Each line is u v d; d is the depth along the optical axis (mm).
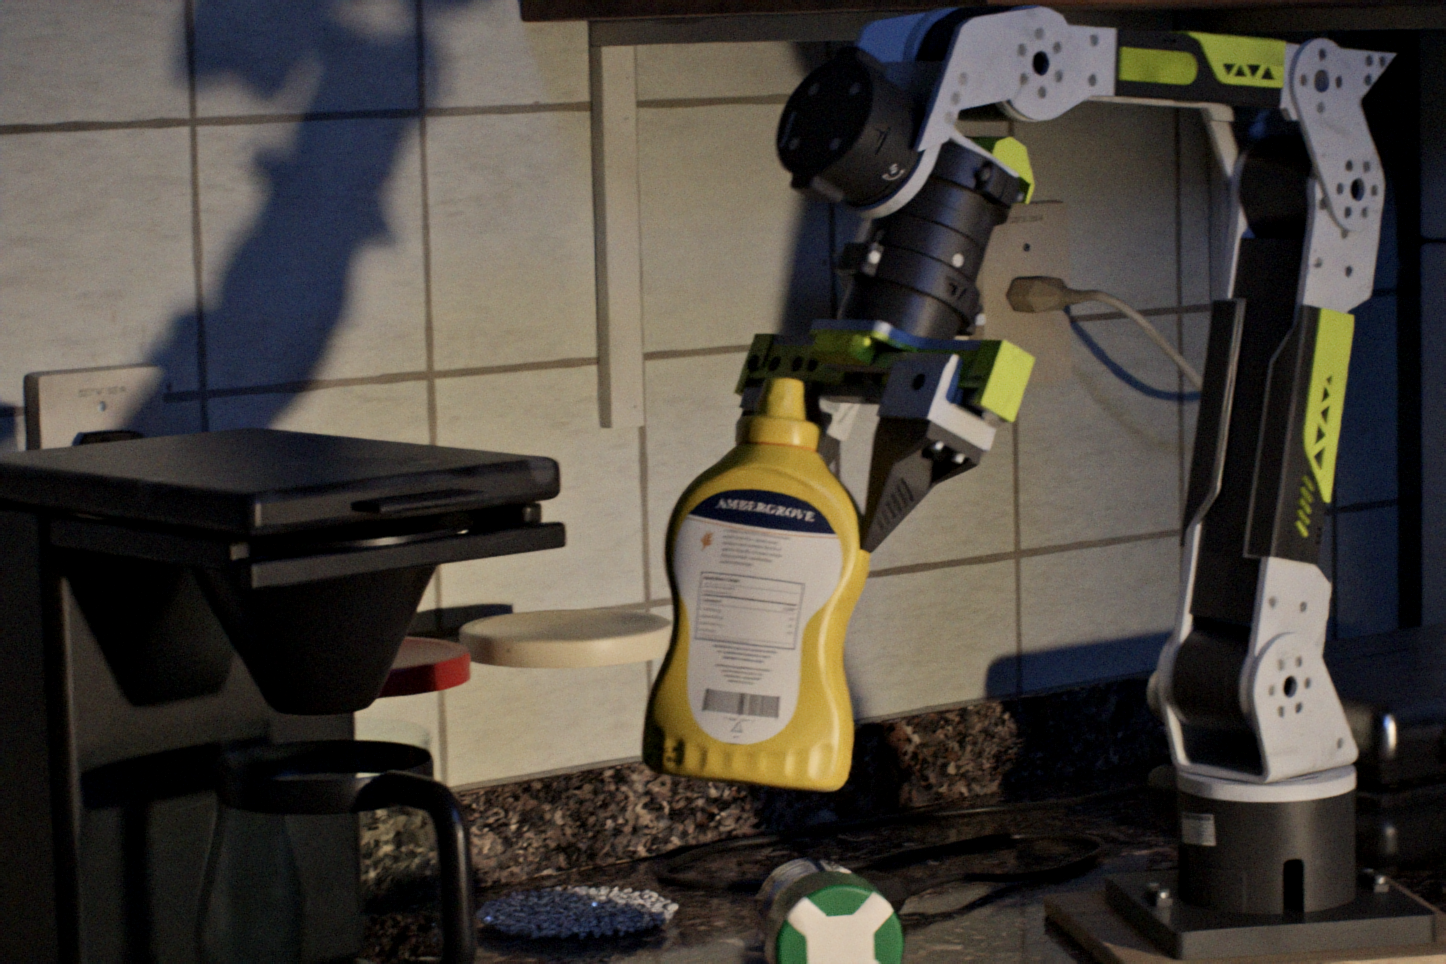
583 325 2237
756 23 2098
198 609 1788
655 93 2256
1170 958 1945
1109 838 2297
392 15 2138
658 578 2286
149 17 2042
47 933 1765
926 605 2420
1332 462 1975
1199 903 1992
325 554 1638
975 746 2430
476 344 2191
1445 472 2603
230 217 2084
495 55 2183
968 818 2367
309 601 1675
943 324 1790
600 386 2245
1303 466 1962
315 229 2118
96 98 2026
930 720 2404
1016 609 2468
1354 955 1940
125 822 1769
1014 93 1799
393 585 1688
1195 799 1988
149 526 1681
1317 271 1964
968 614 2443
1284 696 1963
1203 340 2555
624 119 2227
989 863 2236
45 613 1739
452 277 2177
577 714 2256
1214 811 1978
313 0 2105
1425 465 2617
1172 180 2525
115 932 1770
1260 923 1952
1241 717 1961
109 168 2035
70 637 1742
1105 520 2511
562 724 2250
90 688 1751
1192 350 2549
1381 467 2674
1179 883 2020
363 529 1778
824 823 2337
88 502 1701
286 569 1623
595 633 2065
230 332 2089
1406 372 2683
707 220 2287
